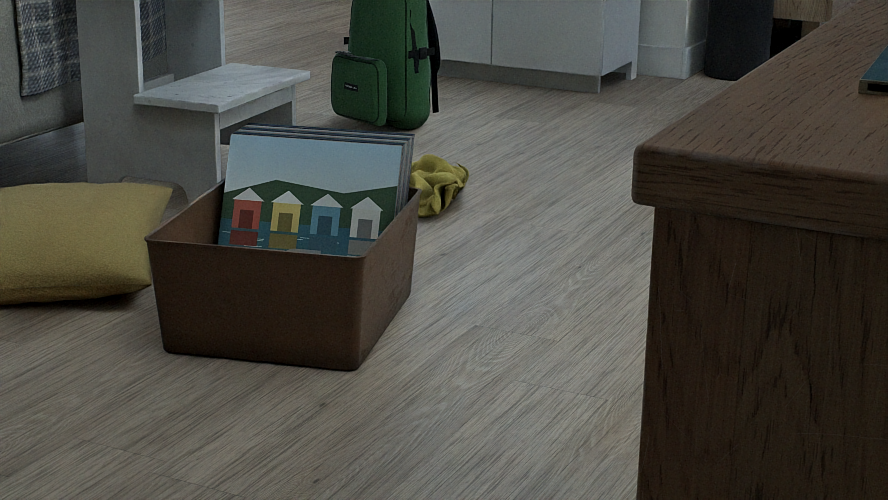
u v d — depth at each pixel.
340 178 2.543
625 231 3.045
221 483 1.956
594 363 2.368
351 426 2.130
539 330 2.503
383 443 2.078
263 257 2.273
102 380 2.275
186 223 2.467
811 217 0.546
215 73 3.296
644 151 0.569
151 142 3.119
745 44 4.489
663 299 0.591
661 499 0.617
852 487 0.577
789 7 4.610
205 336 2.351
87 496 1.916
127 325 2.498
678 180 0.565
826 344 0.565
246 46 4.963
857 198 0.536
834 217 0.542
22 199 2.717
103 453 2.036
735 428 0.593
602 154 3.649
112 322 2.510
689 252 0.580
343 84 3.831
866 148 0.569
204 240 2.546
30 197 2.724
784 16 4.625
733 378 0.587
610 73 4.617
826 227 0.545
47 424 2.122
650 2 4.538
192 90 3.122
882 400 0.562
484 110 4.095
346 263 2.246
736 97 0.655
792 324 0.569
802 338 0.569
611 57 4.326
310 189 2.551
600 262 2.852
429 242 2.956
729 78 4.530
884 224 0.534
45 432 2.097
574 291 2.692
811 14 4.586
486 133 3.840
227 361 2.354
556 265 2.831
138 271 2.541
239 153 2.584
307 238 2.541
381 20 3.781
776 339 0.574
